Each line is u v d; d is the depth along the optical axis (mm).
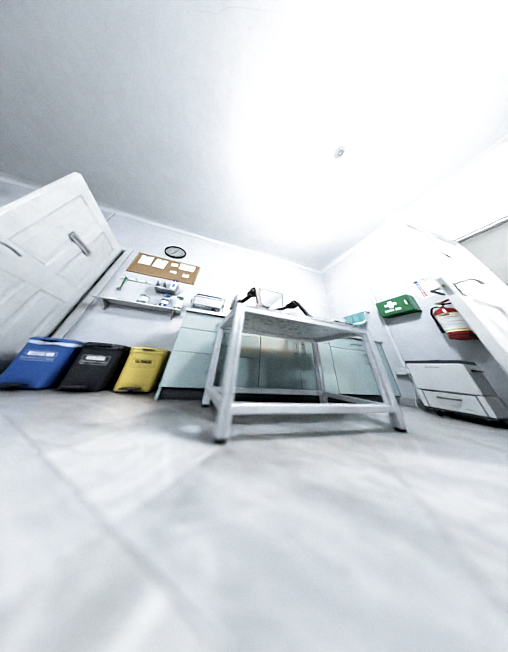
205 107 1276
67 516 223
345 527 239
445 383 1107
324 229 2269
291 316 808
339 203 1910
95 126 1430
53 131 1484
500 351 637
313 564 190
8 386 891
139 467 336
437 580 184
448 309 1288
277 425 659
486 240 2036
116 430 498
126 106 1303
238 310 713
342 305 2467
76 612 141
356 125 1307
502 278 2718
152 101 1267
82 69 1150
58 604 144
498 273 2606
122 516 229
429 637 142
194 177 1761
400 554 208
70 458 347
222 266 2384
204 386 1009
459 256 1170
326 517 253
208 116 1321
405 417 983
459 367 1070
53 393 889
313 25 944
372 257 2214
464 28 920
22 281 1009
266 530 225
